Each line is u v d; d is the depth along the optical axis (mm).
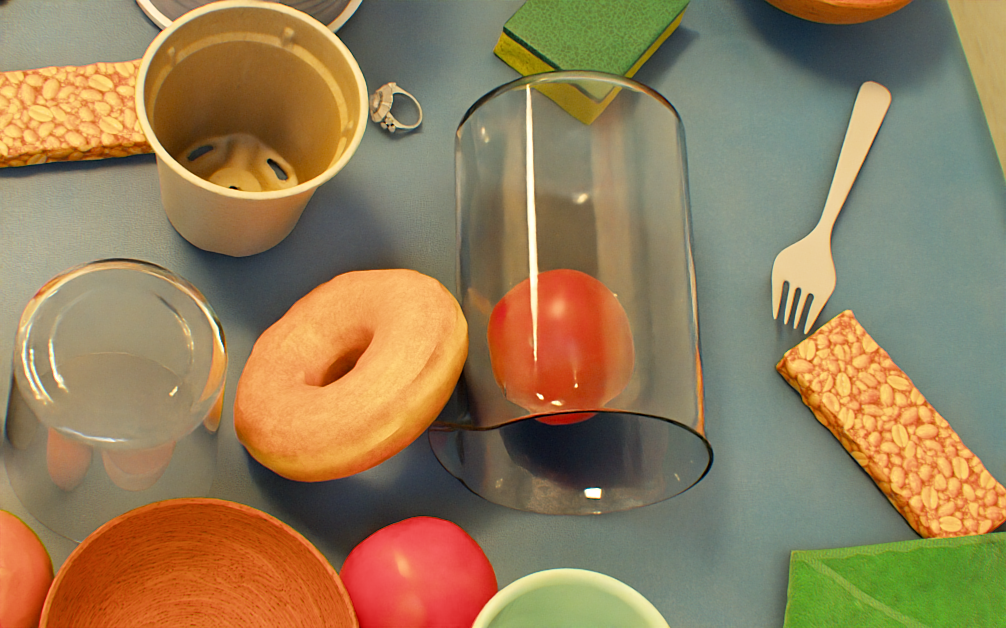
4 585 741
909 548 873
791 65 994
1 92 877
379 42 949
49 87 883
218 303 868
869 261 950
